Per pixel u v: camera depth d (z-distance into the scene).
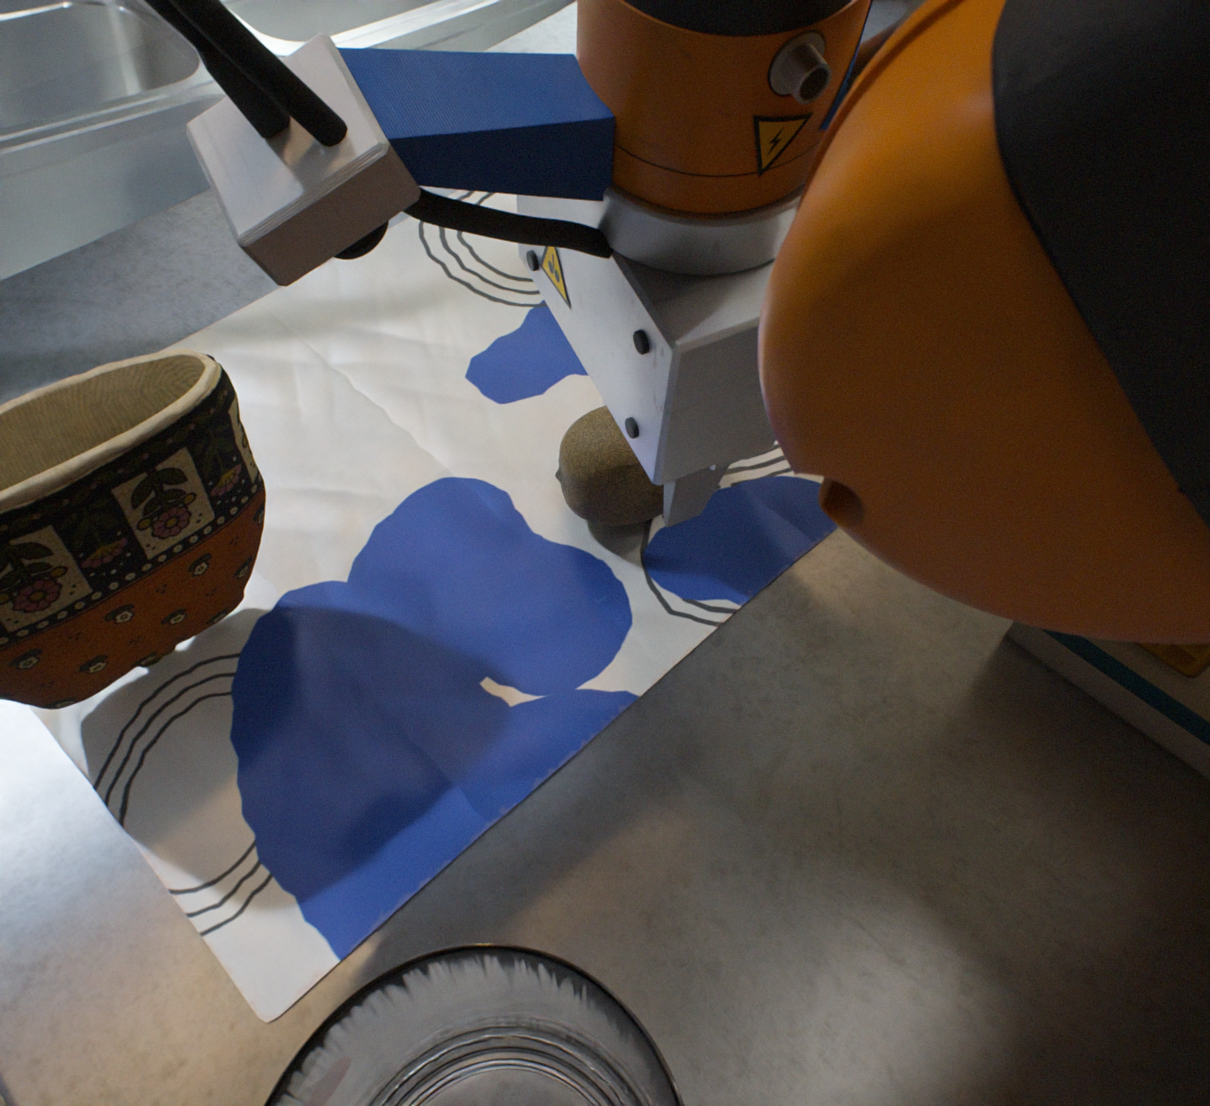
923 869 0.322
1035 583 0.107
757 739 0.344
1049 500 0.098
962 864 0.323
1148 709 0.339
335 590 0.374
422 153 0.218
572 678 0.355
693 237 0.250
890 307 0.089
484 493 0.399
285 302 0.454
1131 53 0.069
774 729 0.346
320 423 0.417
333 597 0.372
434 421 0.419
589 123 0.234
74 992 0.302
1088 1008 0.302
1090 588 0.104
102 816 0.329
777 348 0.099
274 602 0.370
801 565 0.383
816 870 0.321
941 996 0.302
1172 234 0.074
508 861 0.321
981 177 0.078
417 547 0.385
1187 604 0.101
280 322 0.448
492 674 0.355
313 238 0.217
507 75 0.234
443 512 0.394
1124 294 0.078
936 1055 0.294
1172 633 0.104
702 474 0.342
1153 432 0.085
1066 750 0.344
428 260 0.471
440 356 0.439
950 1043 0.296
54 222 0.758
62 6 0.855
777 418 0.106
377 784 0.334
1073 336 0.084
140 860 0.322
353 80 0.218
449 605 0.371
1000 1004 0.302
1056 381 0.088
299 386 0.428
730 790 0.334
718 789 0.334
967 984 0.304
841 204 0.087
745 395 0.278
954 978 0.305
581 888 0.317
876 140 0.085
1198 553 0.096
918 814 0.331
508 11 0.925
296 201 0.210
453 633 0.364
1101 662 0.341
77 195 0.759
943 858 0.324
